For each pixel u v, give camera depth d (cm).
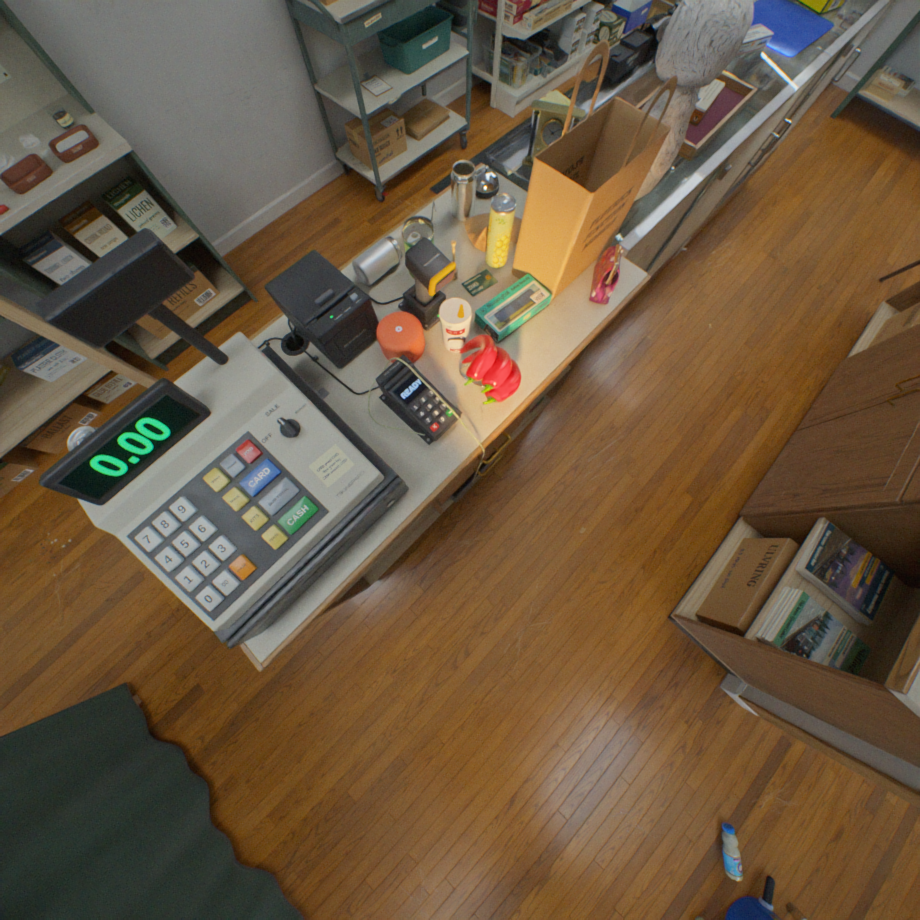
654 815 123.6
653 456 163.9
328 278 66.1
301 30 154.1
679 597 145.9
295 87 168.9
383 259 77.6
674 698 135.0
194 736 132.2
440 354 76.5
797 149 226.0
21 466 157.2
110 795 100.7
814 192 214.0
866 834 119.5
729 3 51.4
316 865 120.0
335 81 170.5
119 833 96.3
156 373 178.9
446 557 151.6
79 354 148.9
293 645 141.8
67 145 104.4
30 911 72.3
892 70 220.2
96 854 89.0
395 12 139.7
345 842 122.2
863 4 213.3
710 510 156.4
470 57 179.4
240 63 147.3
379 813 124.9
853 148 227.1
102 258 34.3
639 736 131.4
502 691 136.6
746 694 125.5
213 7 128.8
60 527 156.0
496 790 126.8
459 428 71.5
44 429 155.0
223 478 50.6
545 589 147.5
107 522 46.8
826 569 102.5
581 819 123.7
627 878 118.0
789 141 228.3
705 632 118.7
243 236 201.9
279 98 167.4
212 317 181.1
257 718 134.1
